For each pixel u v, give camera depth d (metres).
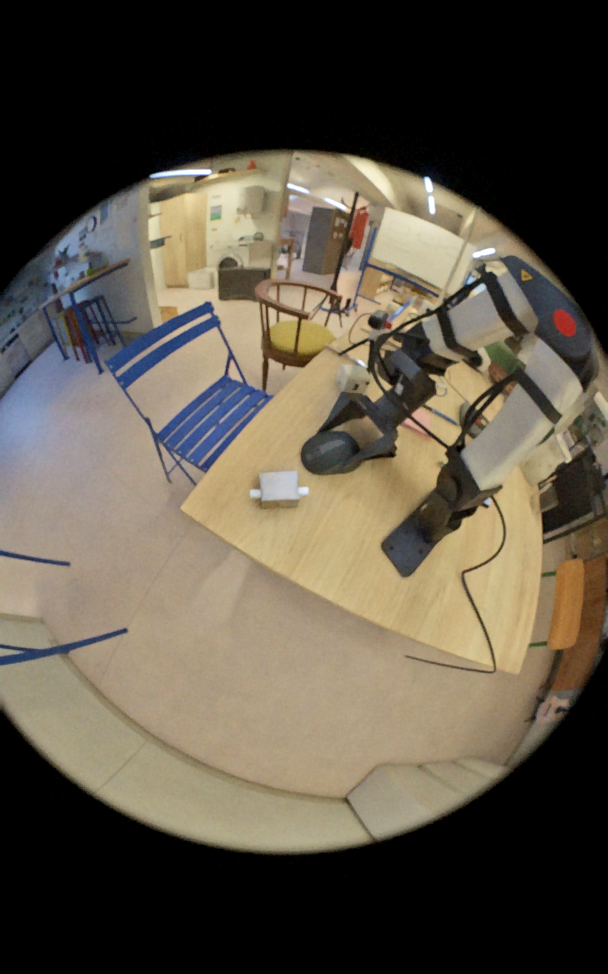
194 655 0.838
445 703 0.765
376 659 0.897
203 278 2.183
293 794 0.482
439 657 0.896
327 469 0.356
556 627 0.332
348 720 0.754
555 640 0.300
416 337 0.225
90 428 1.233
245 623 0.928
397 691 0.822
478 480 0.211
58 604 0.778
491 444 0.188
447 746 0.596
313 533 0.341
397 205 0.699
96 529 0.990
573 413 1.435
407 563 0.324
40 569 0.821
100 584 0.887
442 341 0.208
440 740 0.635
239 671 0.835
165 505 1.091
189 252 1.822
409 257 1.170
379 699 0.805
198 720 0.694
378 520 0.358
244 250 1.636
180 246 1.654
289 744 0.681
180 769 0.439
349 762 0.623
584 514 0.376
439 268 1.092
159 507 1.084
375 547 0.341
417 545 0.337
